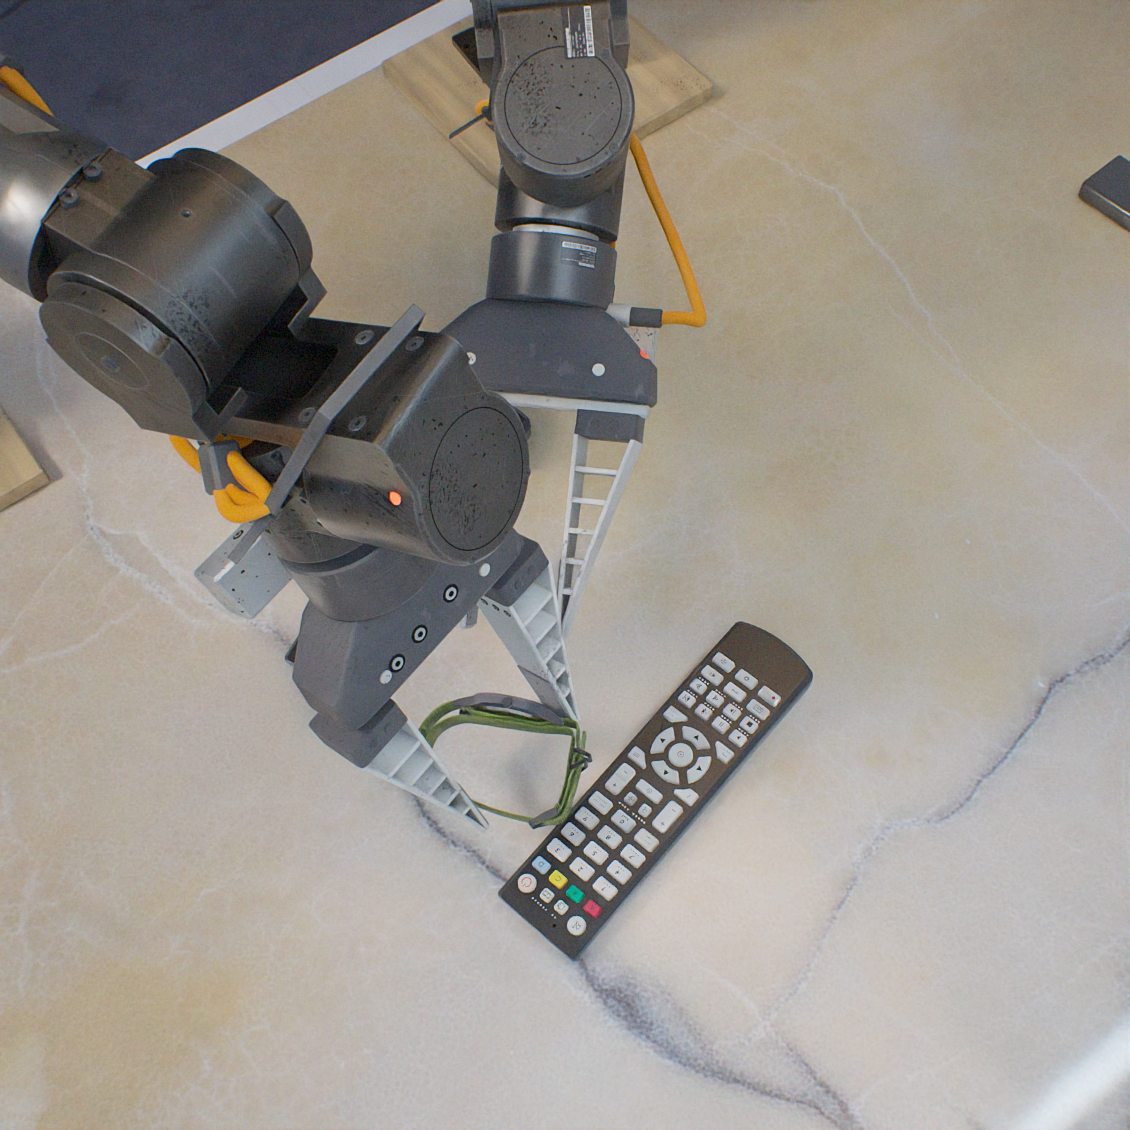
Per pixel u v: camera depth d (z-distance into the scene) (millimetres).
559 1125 639
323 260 897
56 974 684
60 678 762
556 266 627
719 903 685
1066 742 716
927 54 960
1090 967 661
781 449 810
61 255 428
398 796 719
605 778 700
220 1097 652
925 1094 638
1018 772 709
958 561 769
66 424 844
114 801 726
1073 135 917
